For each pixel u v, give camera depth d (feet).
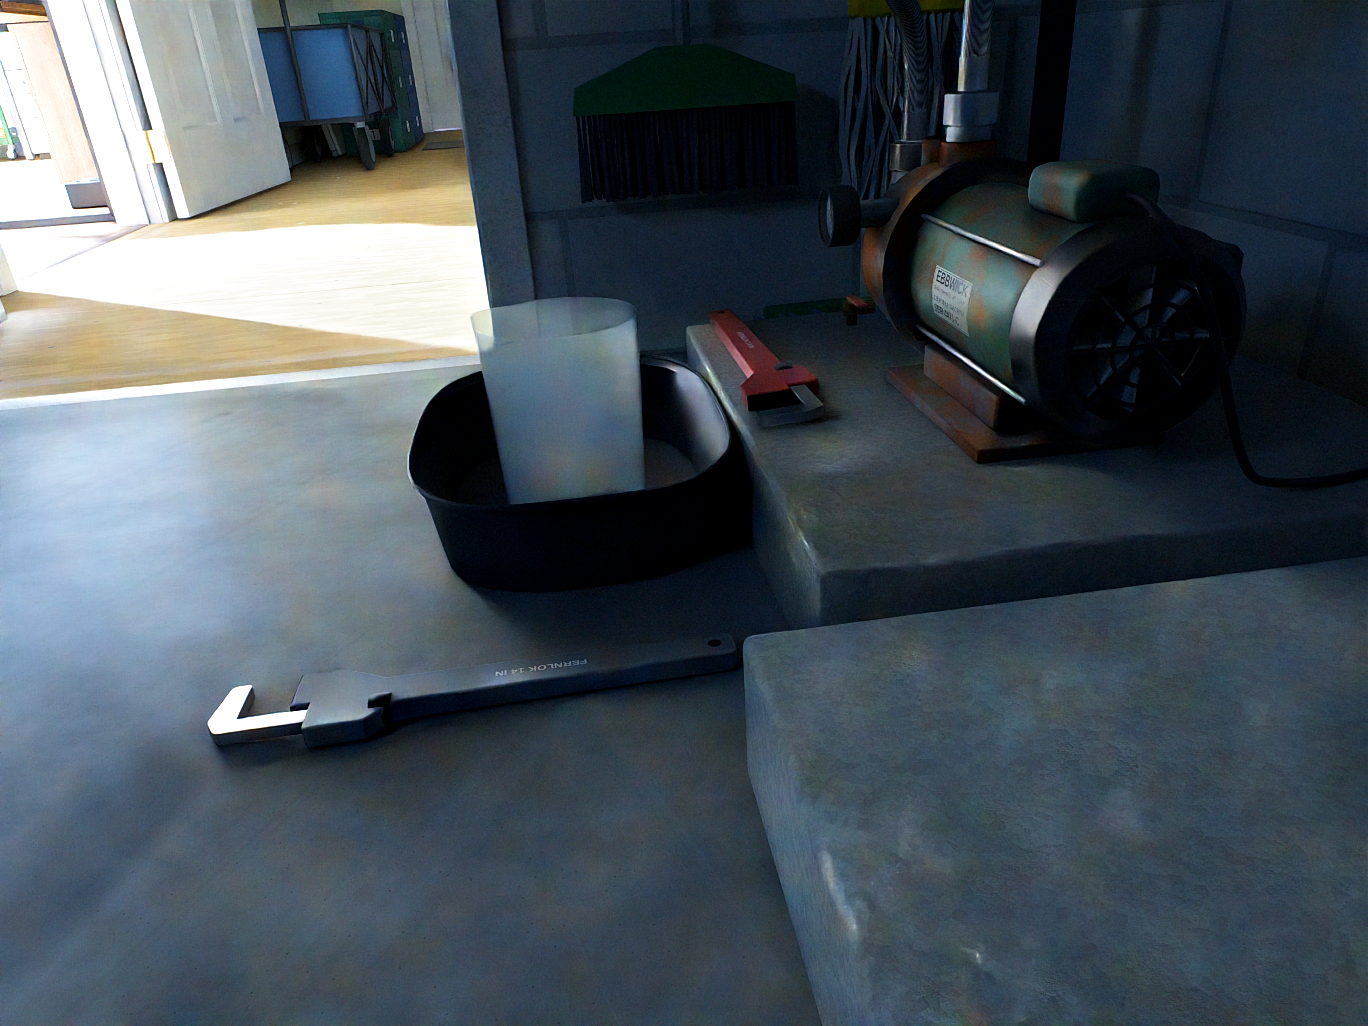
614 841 1.711
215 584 2.667
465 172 12.293
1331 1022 0.988
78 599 2.635
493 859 1.689
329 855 1.720
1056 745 1.393
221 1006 1.453
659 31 3.855
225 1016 1.437
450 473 3.060
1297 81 2.855
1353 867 1.165
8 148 19.665
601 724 2.011
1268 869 1.169
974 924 1.122
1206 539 1.971
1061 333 1.928
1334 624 1.625
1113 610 1.703
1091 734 1.410
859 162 4.069
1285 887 1.144
